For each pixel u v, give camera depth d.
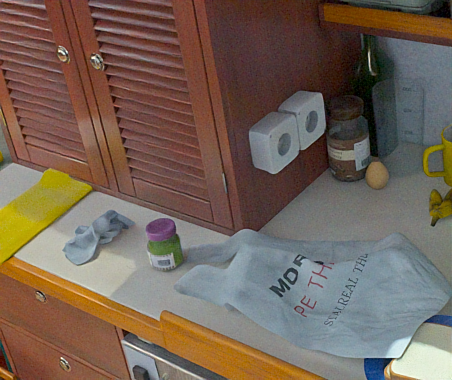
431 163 1.648
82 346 1.621
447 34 1.389
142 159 1.596
